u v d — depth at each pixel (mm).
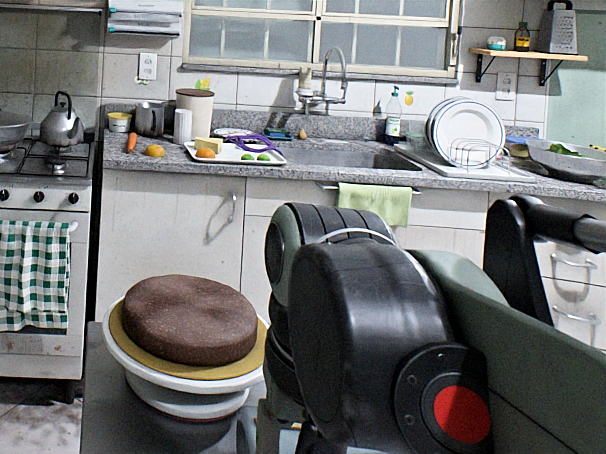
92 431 873
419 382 306
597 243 317
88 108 2684
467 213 2168
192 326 928
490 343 303
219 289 1043
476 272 346
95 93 2681
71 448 1991
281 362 453
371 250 358
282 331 451
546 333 272
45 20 2666
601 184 2252
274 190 2161
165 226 2164
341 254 352
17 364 2133
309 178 2124
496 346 299
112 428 880
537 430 282
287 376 449
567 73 2689
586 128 2699
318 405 346
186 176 2157
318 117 2661
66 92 2680
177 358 893
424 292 329
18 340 2117
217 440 872
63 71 2676
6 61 2672
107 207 2160
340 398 318
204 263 2171
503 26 2679
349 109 2690
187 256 2169
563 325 2185
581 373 258
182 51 2697
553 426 274
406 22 2716
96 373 997
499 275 367
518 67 2687
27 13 2664
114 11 2531
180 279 1075
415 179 2126
